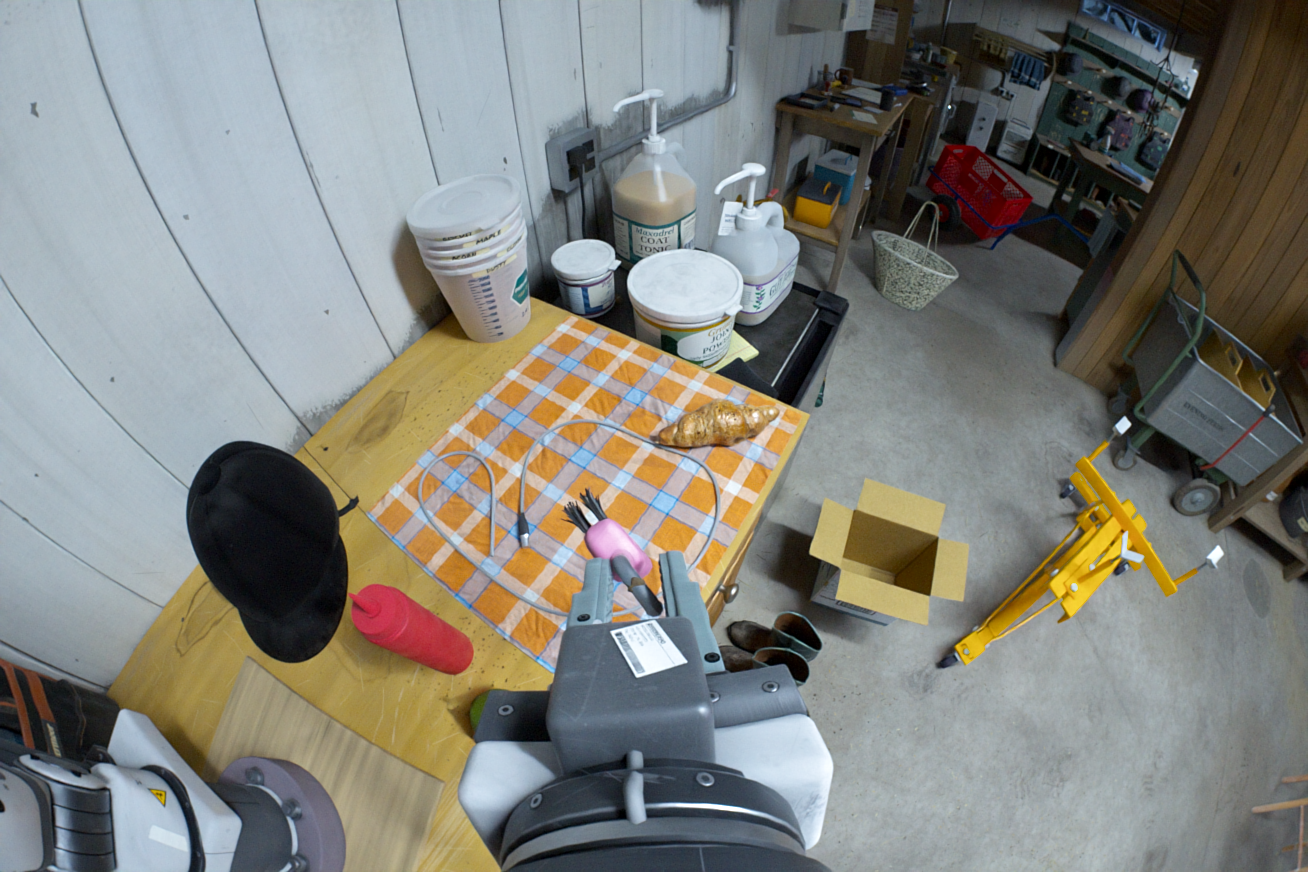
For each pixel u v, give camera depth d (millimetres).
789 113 1678
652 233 905
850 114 1642
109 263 263
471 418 652
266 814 230
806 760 79
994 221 2445
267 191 418
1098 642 1125
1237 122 709
